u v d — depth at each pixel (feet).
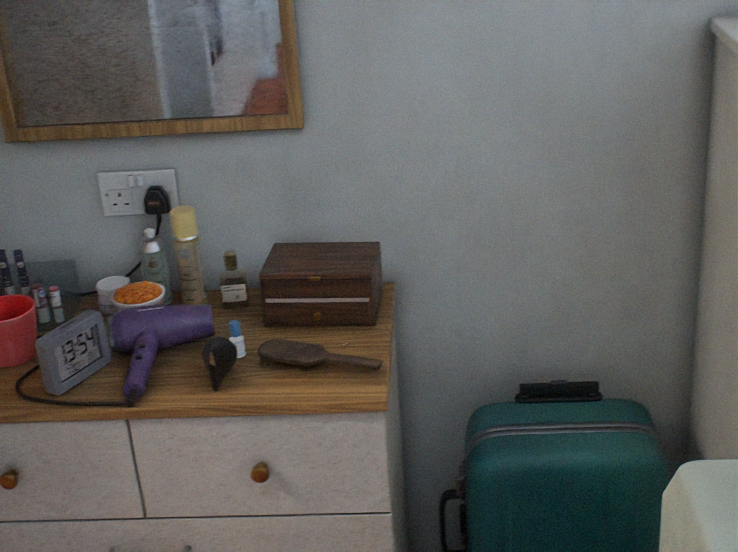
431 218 6.694
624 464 6.315
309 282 6.233
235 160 6.592
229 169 6.618
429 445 7.404
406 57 6.274
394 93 6.368
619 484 6.364
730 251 5.989
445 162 6.535
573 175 6.532
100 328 5.995
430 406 7.271
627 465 6.315
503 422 6.683
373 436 5.693
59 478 5.903
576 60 6.236
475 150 6.494
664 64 6.222
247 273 6.913
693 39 6.154
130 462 5.836
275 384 5.780
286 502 5.901
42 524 6.044
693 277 6.780
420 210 6.674
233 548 6.053
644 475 6.329
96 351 6.023
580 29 6.160
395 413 6.664
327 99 6.403
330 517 5.930
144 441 5.774
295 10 6.189
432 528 7.701
